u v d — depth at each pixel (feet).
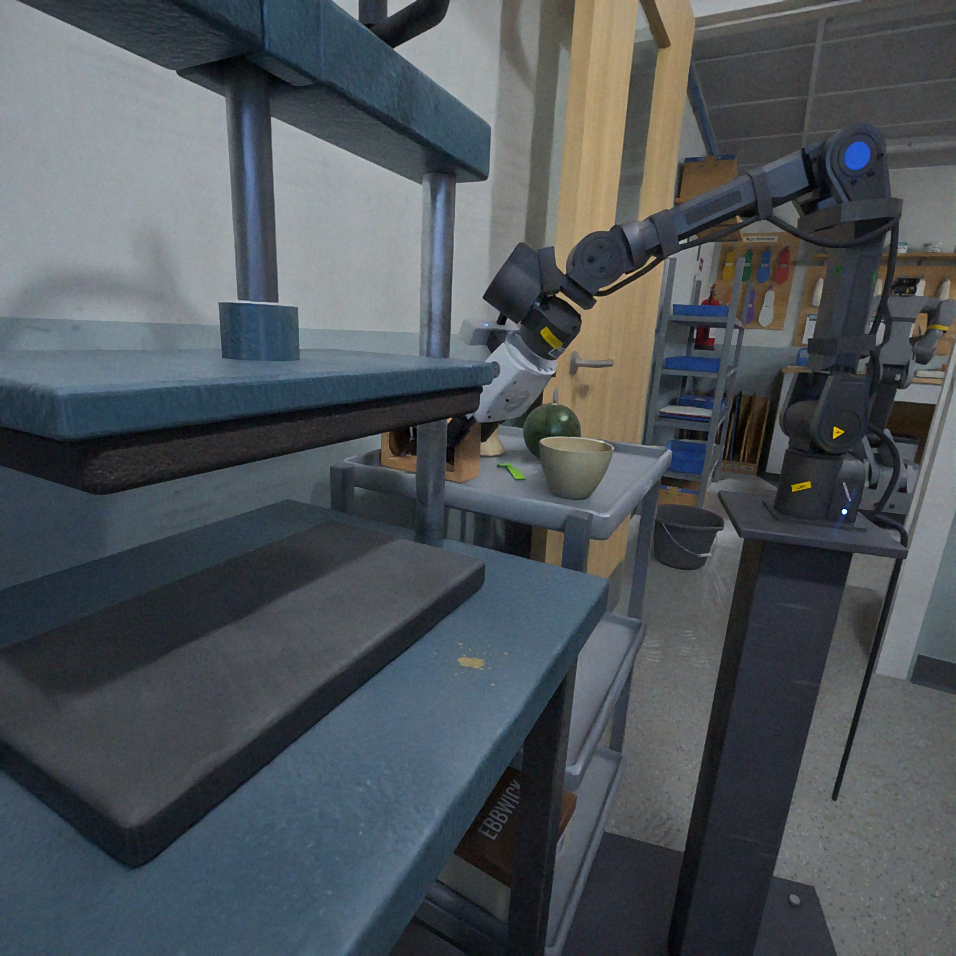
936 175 13.253
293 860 0.828
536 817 1.978
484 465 2.900
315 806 0.922
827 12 5.414
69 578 1.649
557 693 1.825
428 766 1.019
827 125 11.123
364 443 3.141
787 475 2.254
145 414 0.702
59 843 0.834
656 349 10.544
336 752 1.040
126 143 1.792
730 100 10.227
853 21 7.106
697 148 10.852
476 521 4.647
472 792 1.014
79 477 0.685
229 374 0.845
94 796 0.811
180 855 0.826
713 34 5.911
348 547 1.743
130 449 0.710
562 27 4.533
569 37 4.687
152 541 2.101
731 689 2.454
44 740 0.902
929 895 3.637
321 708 1.098
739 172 14.482
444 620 1.530
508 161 4.096
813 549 2.187
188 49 0.970
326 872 0.812
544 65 4.358
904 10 6.843
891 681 5.979
